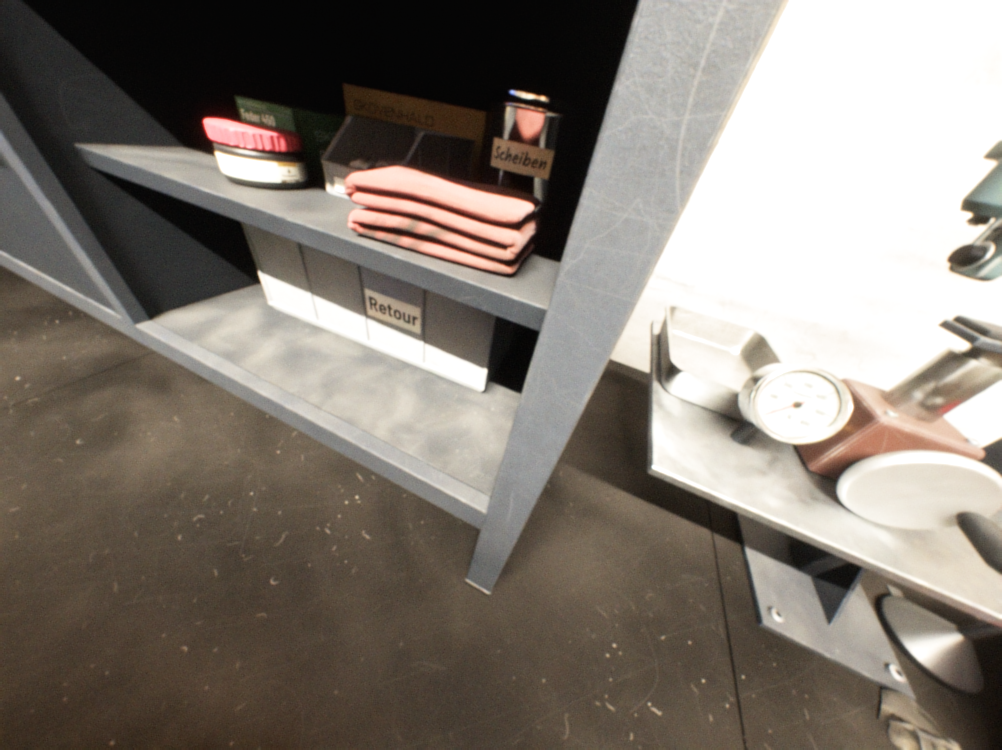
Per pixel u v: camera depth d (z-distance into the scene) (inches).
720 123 3.71
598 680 14.86
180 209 16.79
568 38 19.52
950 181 20.91
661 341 18.16
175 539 16.36
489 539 12.79
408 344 16.90
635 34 3.60
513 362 19.85
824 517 10.58
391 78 24.88
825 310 27.44
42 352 24.43
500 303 8.59
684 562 20.12
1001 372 8.97
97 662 12.59
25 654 12.41
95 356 25.06
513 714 13.50
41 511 16.27
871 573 21.75
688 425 13.22
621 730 13.67
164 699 12.16
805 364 30.39
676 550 20.67
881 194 22.48
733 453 12.33
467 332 14.86
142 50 13.63
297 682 13.15
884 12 18.35
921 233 22.57
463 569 17.63
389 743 12.29
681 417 13.57
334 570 16.53
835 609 18.11
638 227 4.63
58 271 16.91
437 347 16.19
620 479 24.48
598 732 13.50
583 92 20.63
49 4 11.31
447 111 18.53
